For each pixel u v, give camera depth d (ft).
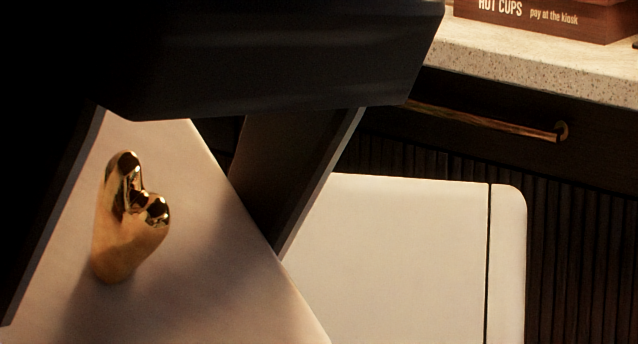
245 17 0.994
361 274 5.191
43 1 0.941
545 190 6.519
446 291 5.173
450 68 6.504
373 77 1.146
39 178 1.013
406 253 5.221
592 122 6.324
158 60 0.956
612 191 6.385
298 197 1.261
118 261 1.150
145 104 0.970
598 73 6.108
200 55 0.983
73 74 0.955
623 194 6.355
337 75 1.110
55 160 1.006
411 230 5.252
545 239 6.558
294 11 1.031
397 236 5.243
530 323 6.673
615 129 6.269
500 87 6.547
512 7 6.771
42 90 0.995
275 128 1.265
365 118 6.988
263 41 1.023
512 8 6.772
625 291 6.376
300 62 1.067
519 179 6.579
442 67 6.527
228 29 0.988
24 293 1.080
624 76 6.049
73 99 0.985
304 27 1.047
